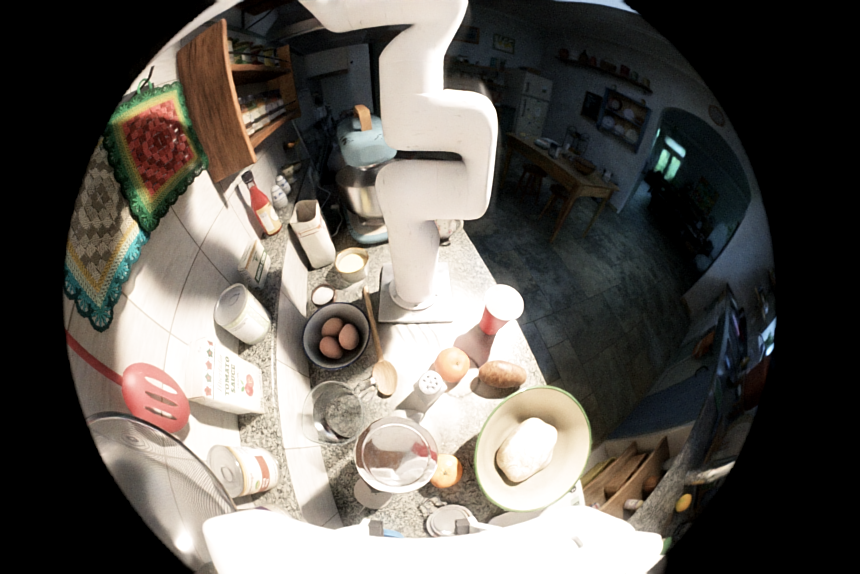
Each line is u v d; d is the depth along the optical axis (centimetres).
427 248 36.8
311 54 70.5
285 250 43.0
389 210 29.5
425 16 9.7
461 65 239.8
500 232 202.8
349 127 42.5
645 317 146.4
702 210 235.4
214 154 20.7
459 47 205.9
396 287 49.7
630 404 104.3
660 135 290.0
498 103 278.5
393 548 5.6
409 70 16.4
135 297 8.9
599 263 184.6
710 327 58.4
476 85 278.0
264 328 30.0
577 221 224.2
